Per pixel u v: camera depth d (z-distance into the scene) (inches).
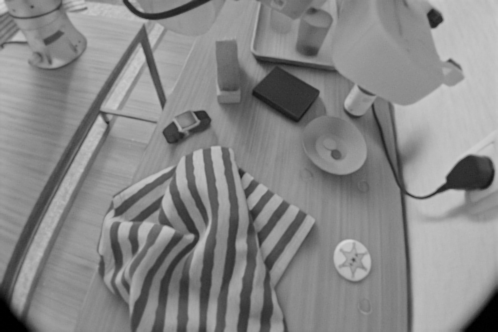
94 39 29.61
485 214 10.59
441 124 15.32
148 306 10.93
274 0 8.70
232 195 14.74
